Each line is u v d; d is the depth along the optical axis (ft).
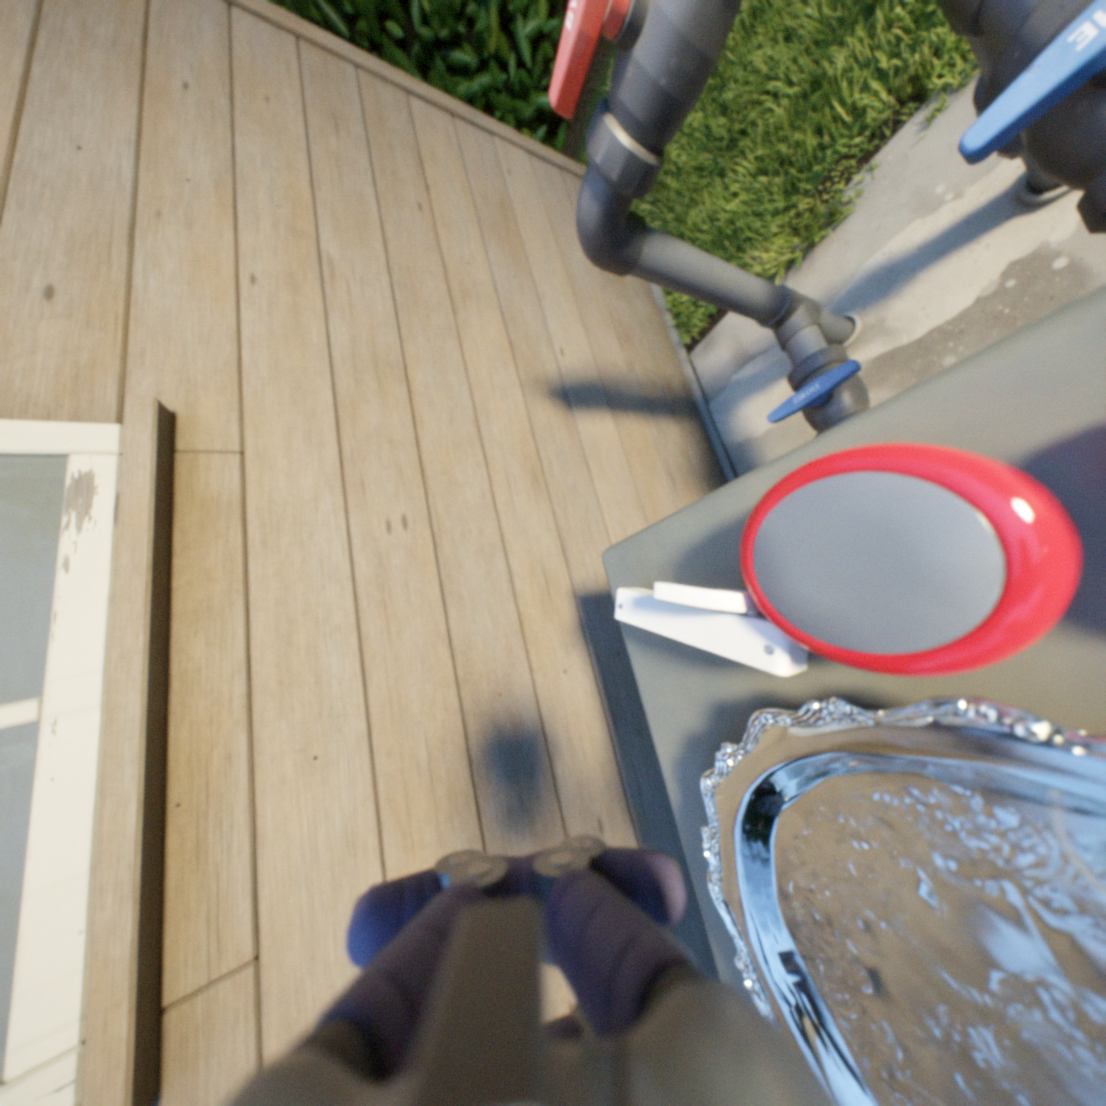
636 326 3.124
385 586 1.525
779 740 0.569
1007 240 1.566
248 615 1.301
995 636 0.301
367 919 0.320
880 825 0.494
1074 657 0.333
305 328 1.744
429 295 2.170
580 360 2.618
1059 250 1.459
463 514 1.798
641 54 0.799
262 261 1.757
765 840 0.661
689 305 3.195
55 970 0.850
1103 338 0.300
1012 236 1.552
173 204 1.654
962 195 1.671
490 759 1.490
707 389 3.086
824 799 0.560
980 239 1.632
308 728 1.262
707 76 0.838
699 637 0.625
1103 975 0.340
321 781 1.232
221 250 1.685
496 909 0.167
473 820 1.393
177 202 1.665
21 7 1.636
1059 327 0.320
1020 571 0.284
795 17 2.158
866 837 0.512
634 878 0.351
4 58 1.533
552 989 1.332
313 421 1.616
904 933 0.484
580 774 1.642
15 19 1.606
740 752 0.632
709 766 0.780
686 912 1.653
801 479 0.426
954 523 0.314
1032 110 0.628
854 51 1.962
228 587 1.289
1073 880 0.349
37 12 1.668
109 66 1.734
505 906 0.169
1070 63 0.581
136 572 1.118
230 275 1.665
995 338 1.636
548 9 3.626
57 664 1.003
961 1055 0.445
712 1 0.723
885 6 1.807
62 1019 0.834
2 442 1.097
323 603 1.405
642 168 0.969
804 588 0.437
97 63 1.711
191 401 1.429
